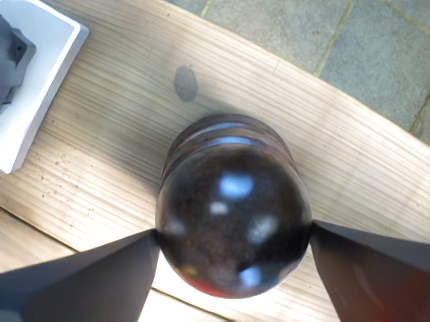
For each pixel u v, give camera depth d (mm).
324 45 925
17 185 187
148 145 181
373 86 944
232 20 917
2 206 191
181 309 202
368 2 893
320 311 201
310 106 175
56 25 153
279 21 914
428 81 935
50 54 156
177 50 171
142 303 110
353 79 942
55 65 157
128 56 172
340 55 929
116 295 93
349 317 92
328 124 177
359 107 175
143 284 112
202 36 169
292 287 197
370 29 910
